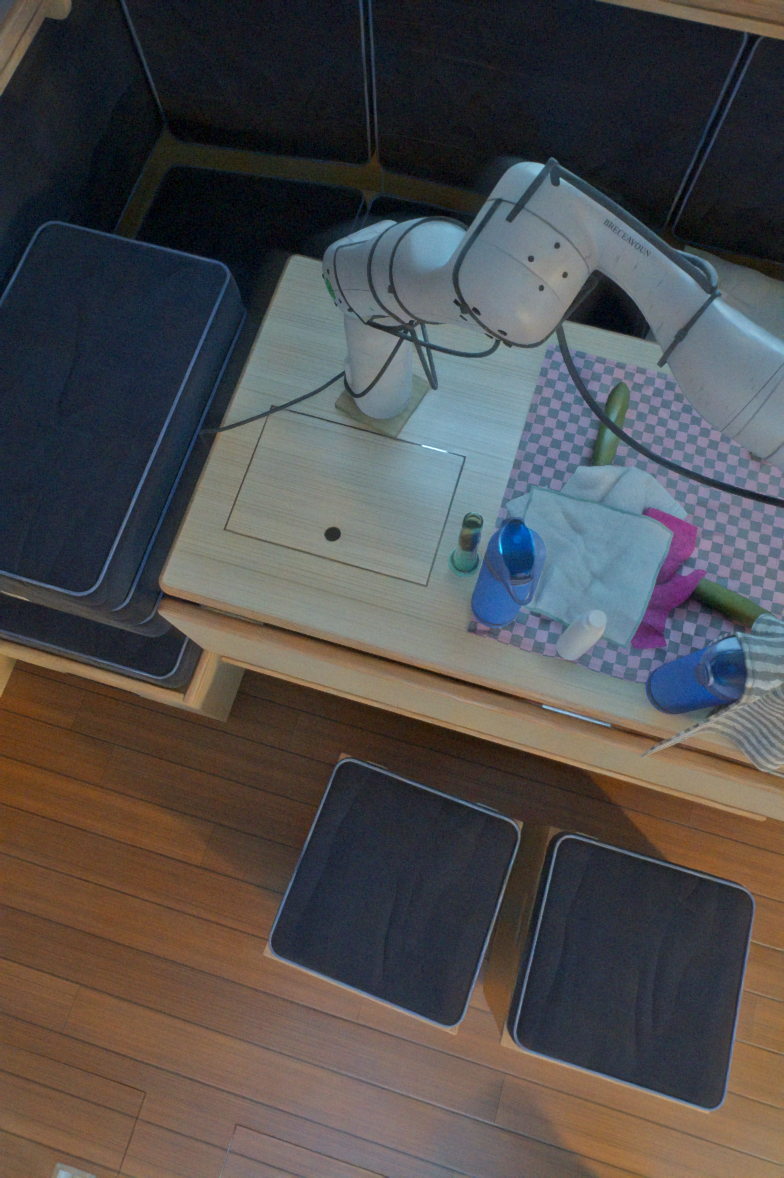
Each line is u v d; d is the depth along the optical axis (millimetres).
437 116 1492
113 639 1411
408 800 1332
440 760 1776
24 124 1277
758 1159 1551
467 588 1121
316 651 1125
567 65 1321
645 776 1297
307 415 1201
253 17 1380
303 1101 1585
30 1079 1599
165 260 1265
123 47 1484
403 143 1577
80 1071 1602
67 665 1481
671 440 1185
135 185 1661
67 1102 1587
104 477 1153
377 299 760
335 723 1801
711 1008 1238
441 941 1267
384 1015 1628
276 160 1775
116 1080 1597
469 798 1752
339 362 1228
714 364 503
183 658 1417
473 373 1221
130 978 1651
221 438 1191
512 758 1776
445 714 1291
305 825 1737
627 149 1438
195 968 1656
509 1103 1581
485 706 1104
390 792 1335
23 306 1238
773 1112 1574
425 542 1141
